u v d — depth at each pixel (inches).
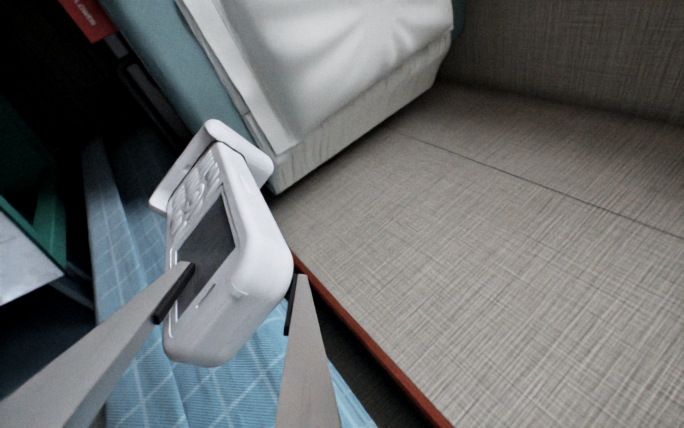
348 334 24.87
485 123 31.43
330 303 22.37
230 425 12.57
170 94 19.07
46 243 22.45
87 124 41.85
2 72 35.74
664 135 24.14
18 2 34.31
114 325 3.88
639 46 23.36
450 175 27.86
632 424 13.96
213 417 13.04
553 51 28.01
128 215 26.47
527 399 15.61
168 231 7.28
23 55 36.11
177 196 8.17
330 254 25.64
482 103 33.92
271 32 18.29
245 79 19.94
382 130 35.96
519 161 26.63
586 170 24.01
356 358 23.43
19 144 32.62
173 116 47.04
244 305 4.42
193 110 19.69
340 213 28.60
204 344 4.44
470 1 31.06
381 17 21.22
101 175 29.21
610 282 18.16
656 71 23.46
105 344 3.61
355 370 22.86
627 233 19.82
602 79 26.41
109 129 43.39
